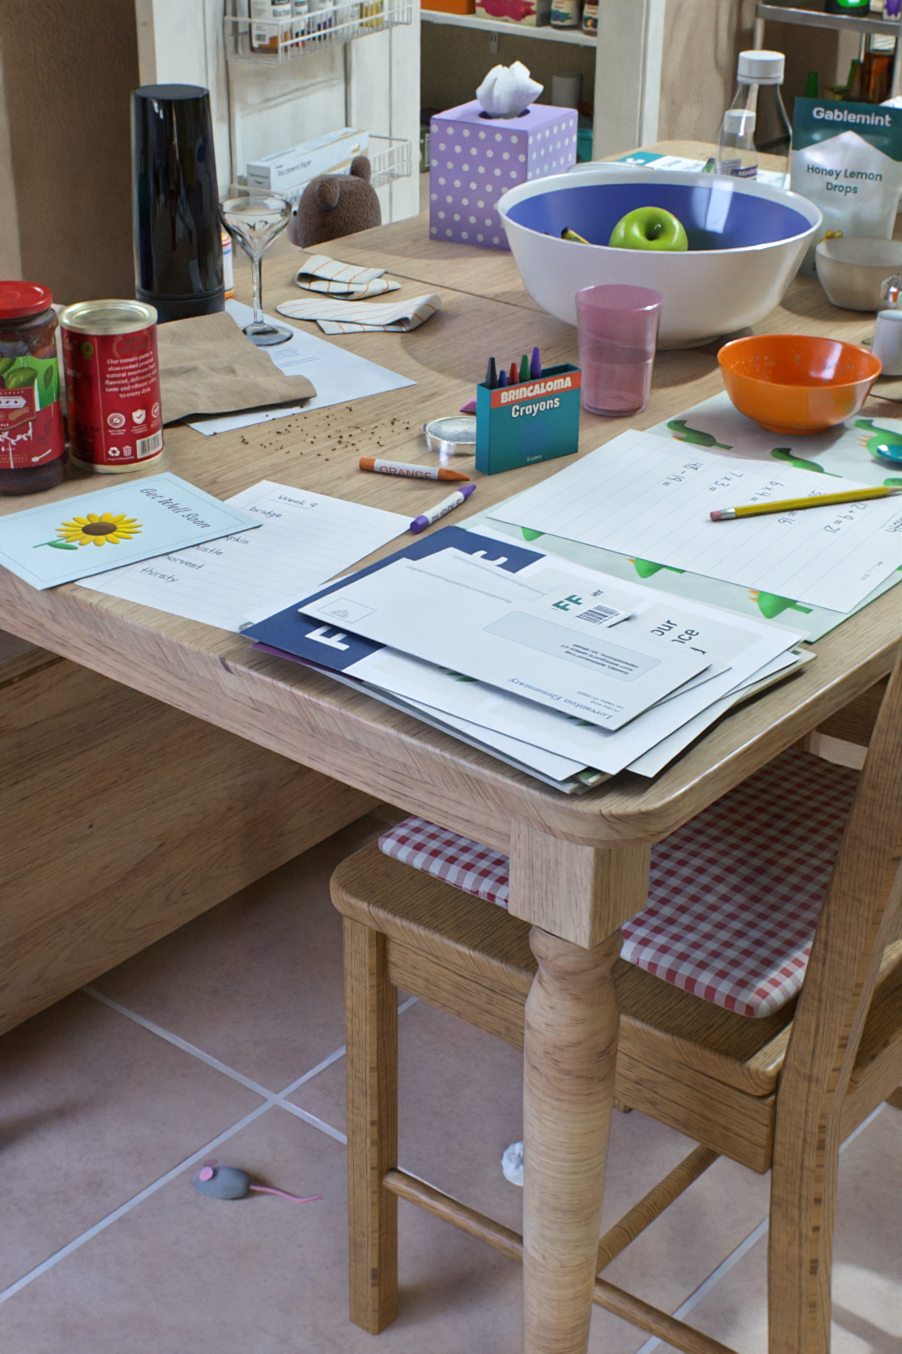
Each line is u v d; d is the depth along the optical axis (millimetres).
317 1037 2089
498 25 5003
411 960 1525
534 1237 1344
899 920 1282
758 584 1325
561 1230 1329
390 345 1768
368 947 1531
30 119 3336
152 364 1477
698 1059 1356
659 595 1285
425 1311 1750
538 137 1996
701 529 1405
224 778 2150
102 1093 2005
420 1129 1962
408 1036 2092
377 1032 1571
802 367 1635
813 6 4942
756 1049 1352
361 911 1505
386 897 1509
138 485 1468
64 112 3388
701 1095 1373
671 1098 1394
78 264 3516
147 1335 1722
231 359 1693
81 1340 1716
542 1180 1313
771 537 1393
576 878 1183
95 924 2058
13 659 1854
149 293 1796
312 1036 2090
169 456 1525
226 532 1392
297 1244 1821
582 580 1303
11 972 1981
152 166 1741
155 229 1765
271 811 2233
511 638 1218
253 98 3448
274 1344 1714
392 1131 1636
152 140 1731
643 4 4610
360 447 1547
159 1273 1787
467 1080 2030
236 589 1314
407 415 1611
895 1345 1721
